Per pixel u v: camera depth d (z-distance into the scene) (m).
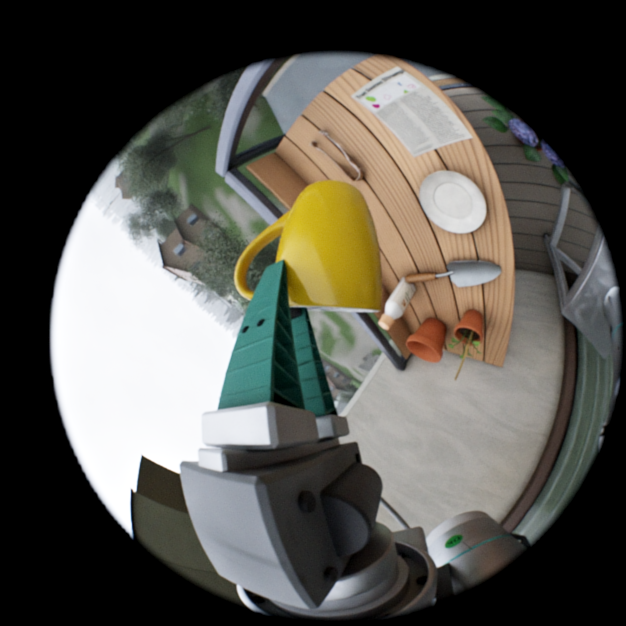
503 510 0.178
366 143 0.196
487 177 0.126
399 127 0.133
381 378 0.901
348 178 0.303
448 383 0.658
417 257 0.407
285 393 0.066
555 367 0.313
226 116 0.081
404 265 0.464
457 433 0.511
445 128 0.091
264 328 0.066
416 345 0.638
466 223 0.229
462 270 0.336
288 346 0.076
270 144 0.284
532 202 0.266
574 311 0.175
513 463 0.281
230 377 0.056
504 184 0.328
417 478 0.492
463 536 0.057
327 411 0.087
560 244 0.258
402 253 0.429
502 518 0.154
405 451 0.597
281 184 0.336
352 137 0.193
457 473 0.411
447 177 0.174
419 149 0.160
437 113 0.069
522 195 0.289
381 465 0.614
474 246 0.266
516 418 0.371
